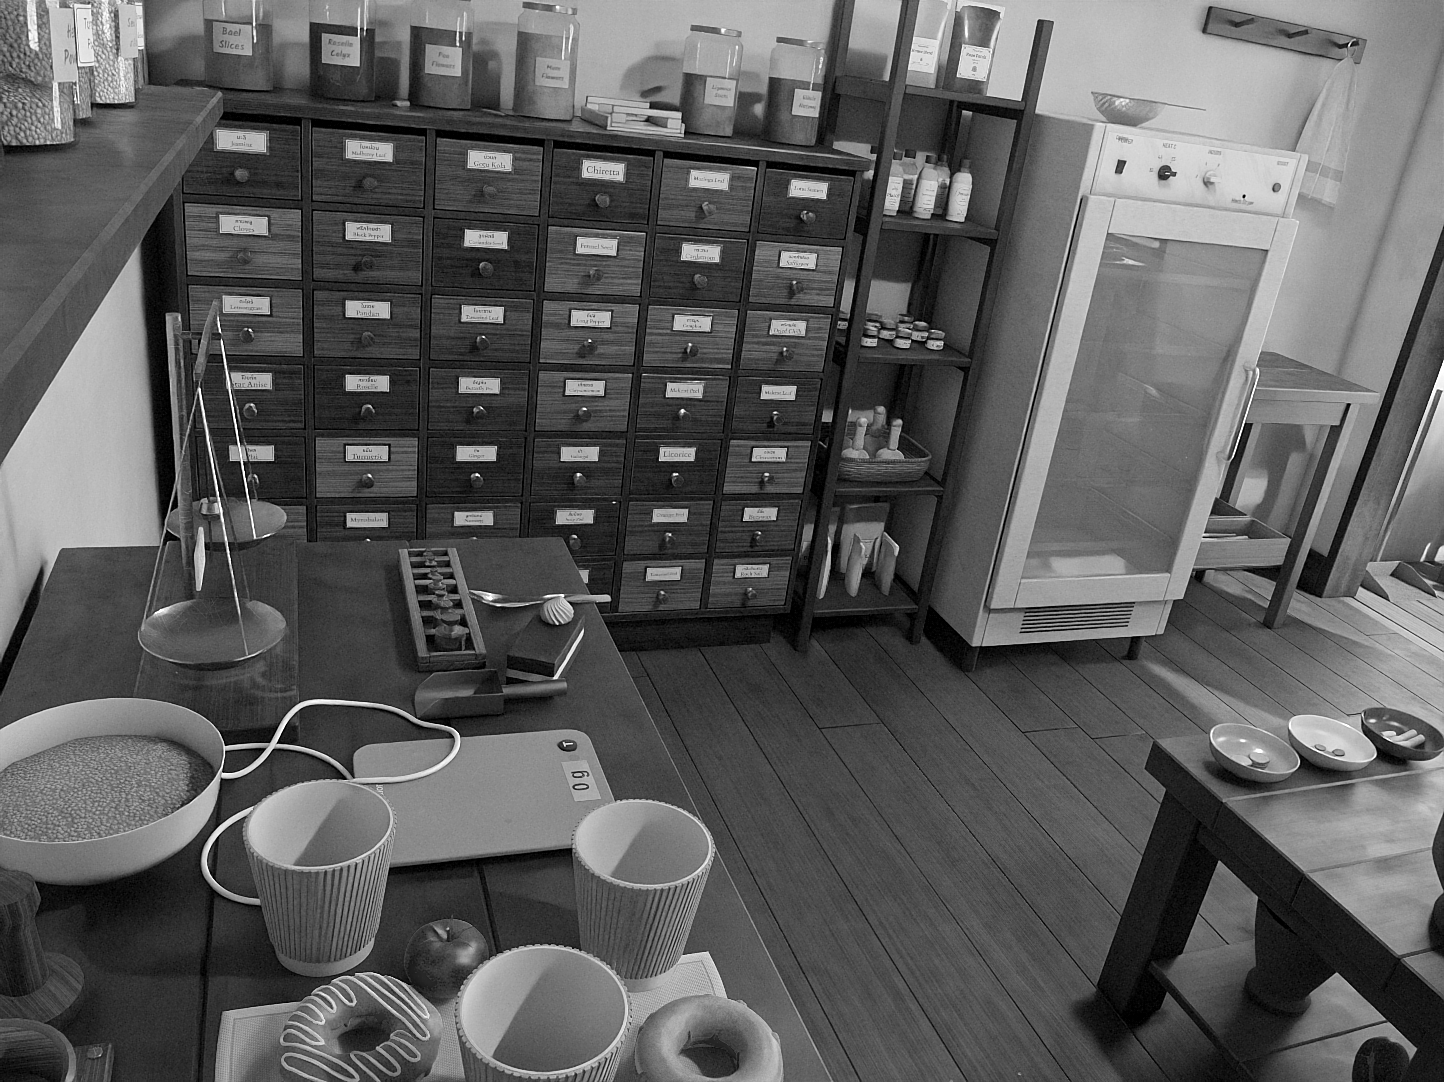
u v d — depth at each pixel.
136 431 2.137
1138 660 3.277
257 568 1.315
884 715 2.825
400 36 2.472
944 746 2.728
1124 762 2.761
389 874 0.912
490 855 0.928
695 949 0.880
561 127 2.296
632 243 2.458
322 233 2.245
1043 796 2.585
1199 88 3.173
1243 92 3.225
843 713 2.808
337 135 2.178
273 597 1.258
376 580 1.373
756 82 2.769
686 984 0.845
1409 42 3.338
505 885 0.919
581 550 2.733
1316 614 3.756
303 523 2.482
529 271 2.412
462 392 2.473
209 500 1.138
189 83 2.253
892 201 2.700
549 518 2.670
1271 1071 1.718
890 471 2.963
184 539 1.144
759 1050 0.752
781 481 2.834
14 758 0.890
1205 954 1.949
